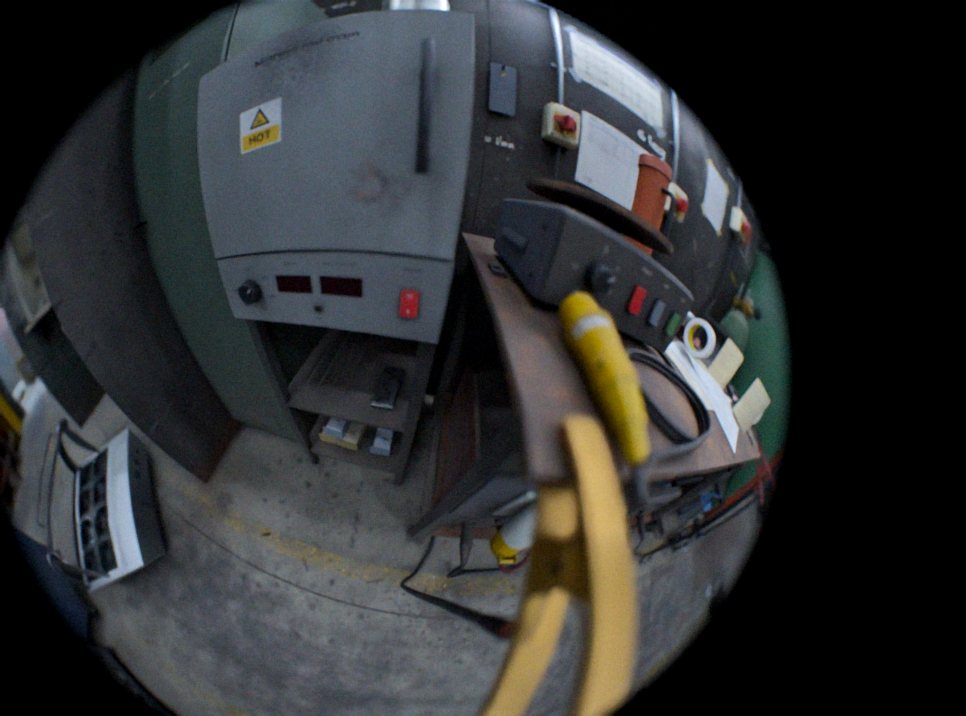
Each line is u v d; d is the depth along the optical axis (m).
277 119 0.137
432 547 0.699
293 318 0.367
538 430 0.113
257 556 0.622
